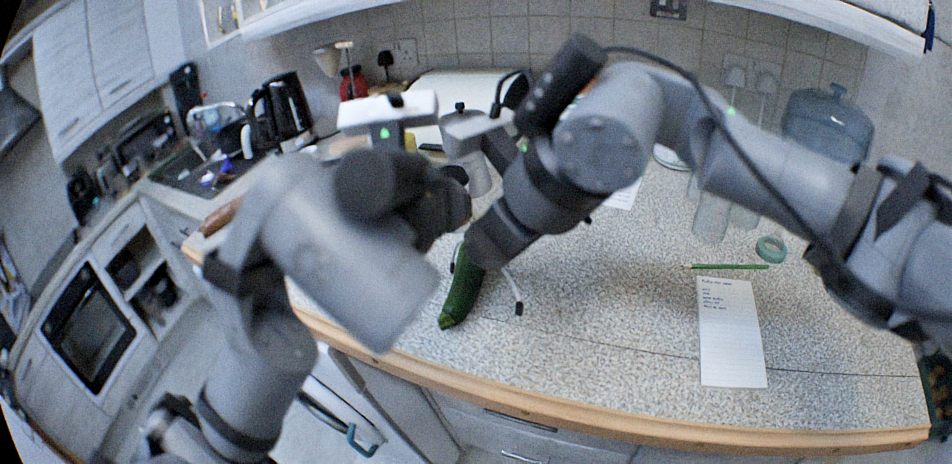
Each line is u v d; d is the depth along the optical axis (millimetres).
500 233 375
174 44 1076
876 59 613
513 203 345
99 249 731
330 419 912
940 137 700
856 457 953
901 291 197
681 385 418
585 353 462
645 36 789
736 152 237
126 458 624
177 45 1101
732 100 796
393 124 292
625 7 758
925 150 750
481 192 734
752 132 253
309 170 177
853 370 396
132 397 859
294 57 1058
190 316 1382
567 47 258
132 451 680
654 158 860
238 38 1051
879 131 795
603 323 498
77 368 490
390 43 946
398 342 469
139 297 1143
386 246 188
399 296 180
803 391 388
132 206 936
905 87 682
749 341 451
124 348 853
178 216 857
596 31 813
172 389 1074
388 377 698
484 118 380
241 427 170
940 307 147
